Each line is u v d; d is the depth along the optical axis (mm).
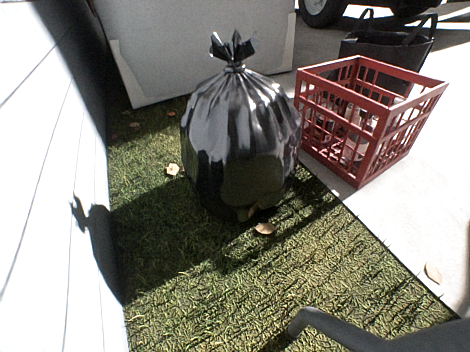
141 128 1030
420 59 886
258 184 499
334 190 698
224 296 497
